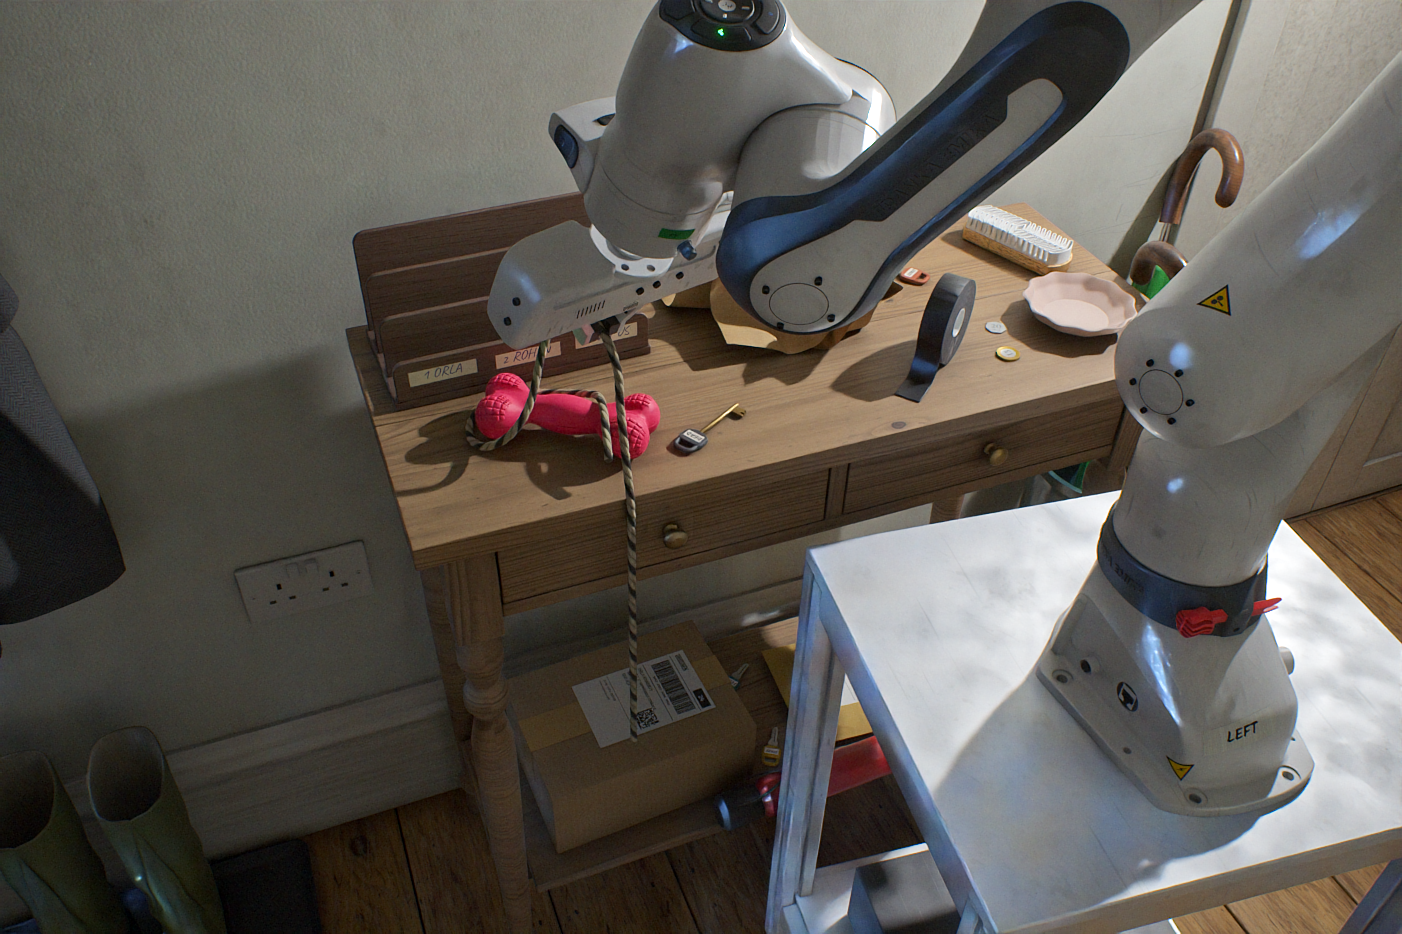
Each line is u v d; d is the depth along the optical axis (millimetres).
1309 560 1076
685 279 897
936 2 1230
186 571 1318
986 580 1050
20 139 987
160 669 1390
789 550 1685
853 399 1094
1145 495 845
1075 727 927
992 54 571
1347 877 1610
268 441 1255
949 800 873
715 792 1459
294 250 1135
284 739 1516
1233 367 679
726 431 1054
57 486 1142
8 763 1301
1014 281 1261
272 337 1182
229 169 1065
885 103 725
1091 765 899
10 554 1144
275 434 1253
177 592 1331
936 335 1091
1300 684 964
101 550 1203
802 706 1178
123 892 1540
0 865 1248
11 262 1044
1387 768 902
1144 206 1527
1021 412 1105
